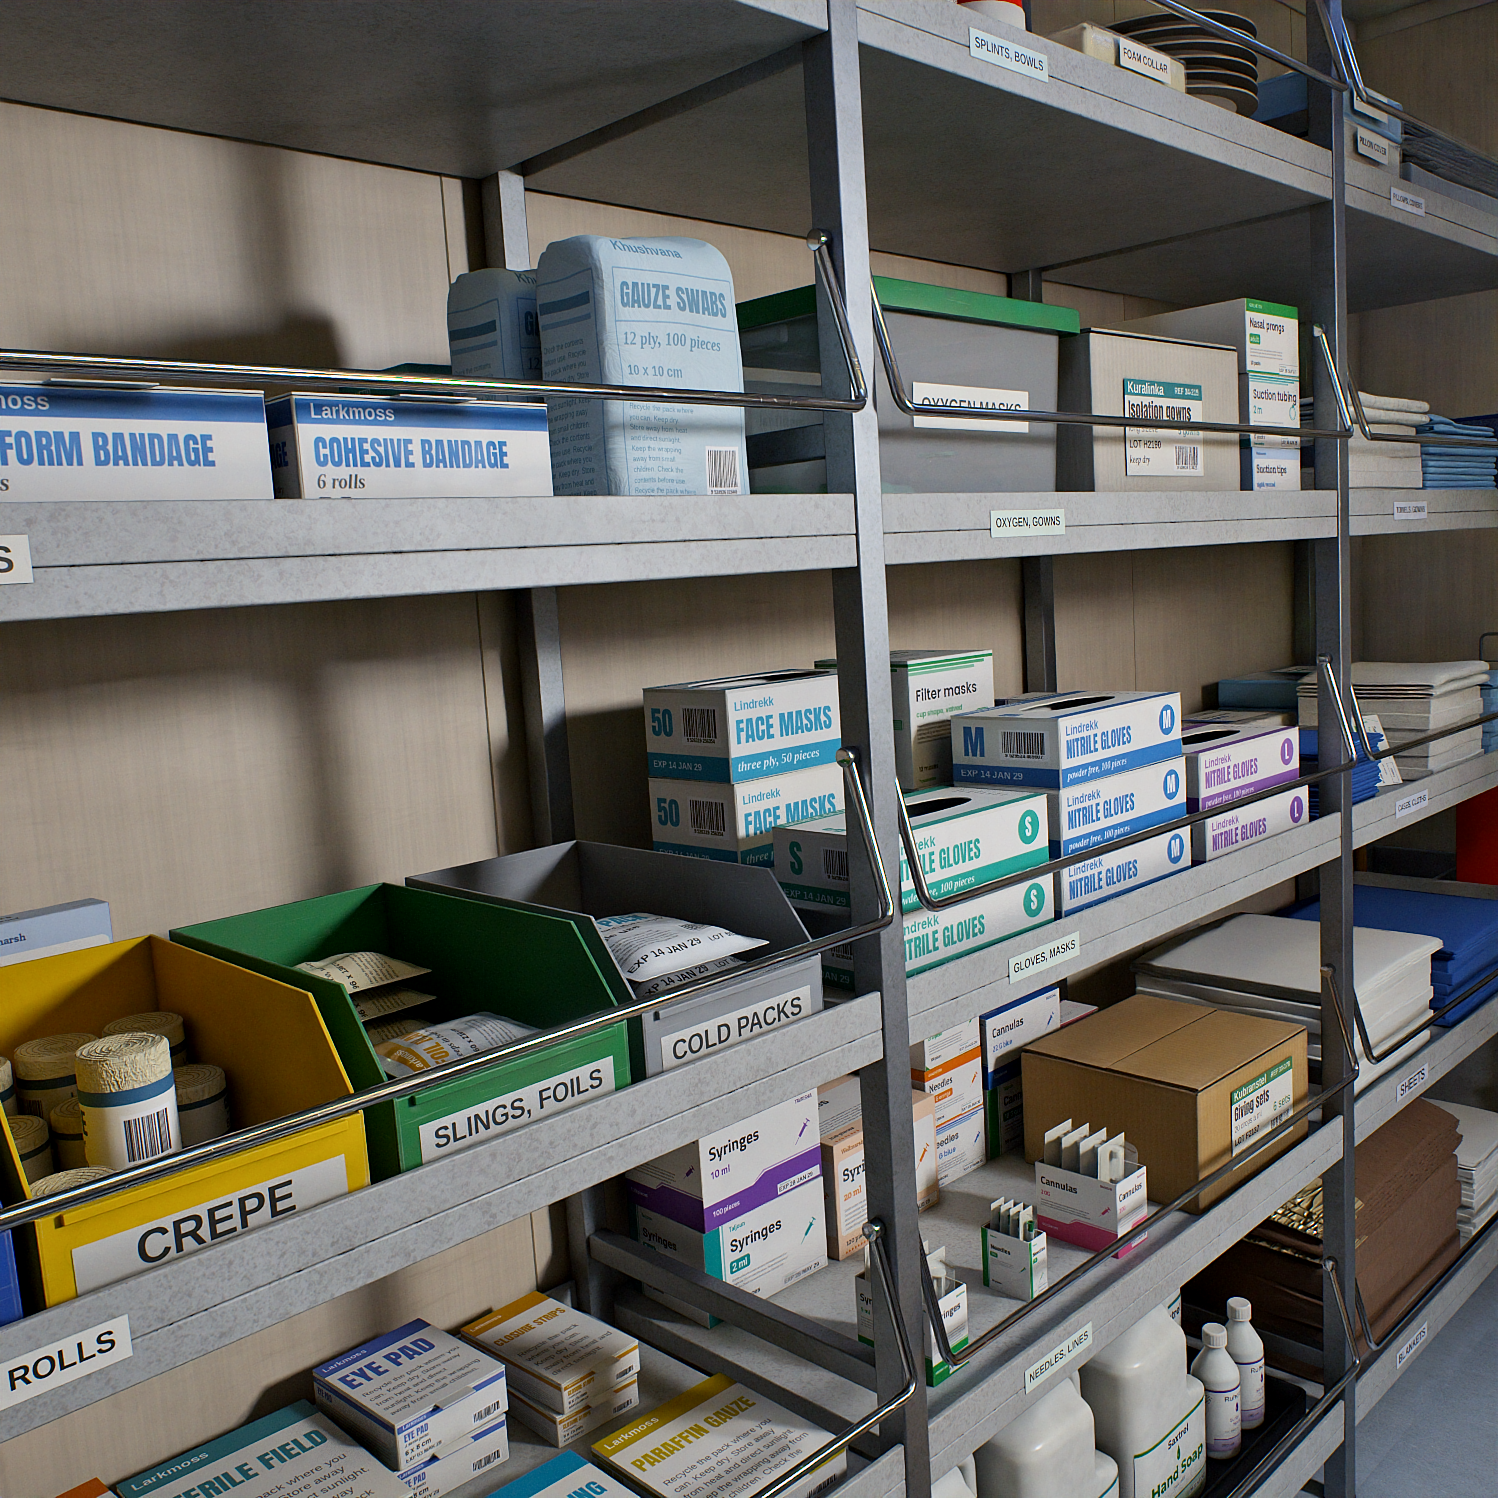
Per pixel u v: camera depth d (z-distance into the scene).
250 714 1.190
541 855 1.263
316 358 1.217
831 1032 1.052
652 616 1.498
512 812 1.383
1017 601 1.966
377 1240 0.789
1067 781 1.336
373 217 1.248
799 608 1.657
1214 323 1.557
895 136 1.259
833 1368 1.192
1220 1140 1.582
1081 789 1.354
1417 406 1.883
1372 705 2.056
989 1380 1.221
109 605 0.671
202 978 0.956
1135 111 1.292
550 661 1.360
